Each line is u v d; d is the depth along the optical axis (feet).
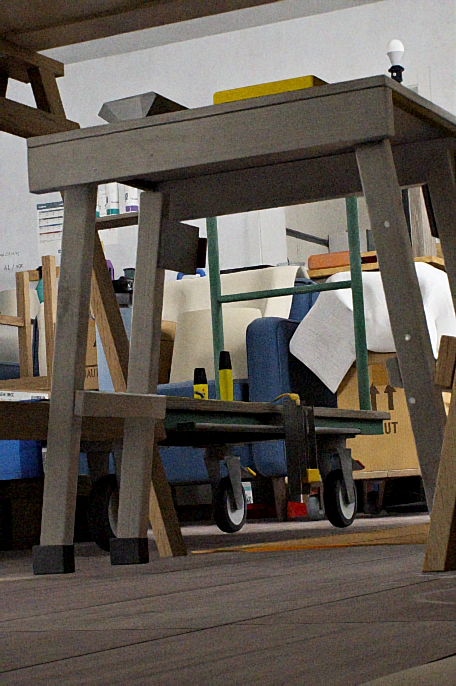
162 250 6.647
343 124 5.508
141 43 28.075
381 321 14.869
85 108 28.898
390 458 14.889
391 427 14.903
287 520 16.053
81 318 6.138
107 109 6.301
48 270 16.955
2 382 17.117
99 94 28.785
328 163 6.528
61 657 2.662
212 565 6.057
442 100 25.895
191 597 4.115
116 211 19.964
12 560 8.151
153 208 6.678
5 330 19.626
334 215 42.769
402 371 5.445
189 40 28.034
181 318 16.370
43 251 29.103
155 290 6.652
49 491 6.139
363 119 5.477
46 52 28.285
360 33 26.604
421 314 5.449
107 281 7.616
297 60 27.086
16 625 3.474
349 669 2.228
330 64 26.811
